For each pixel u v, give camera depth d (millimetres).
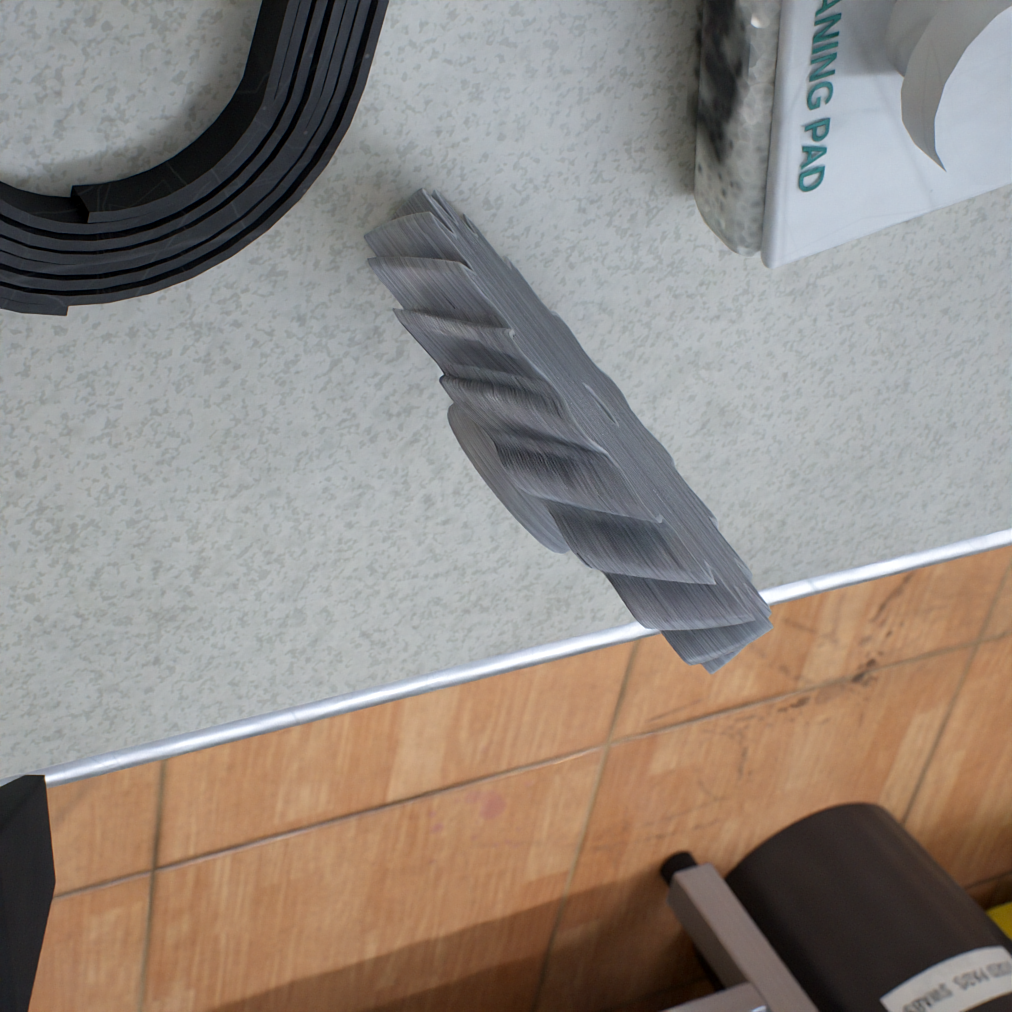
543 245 252
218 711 277
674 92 247
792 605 1797
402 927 1824
